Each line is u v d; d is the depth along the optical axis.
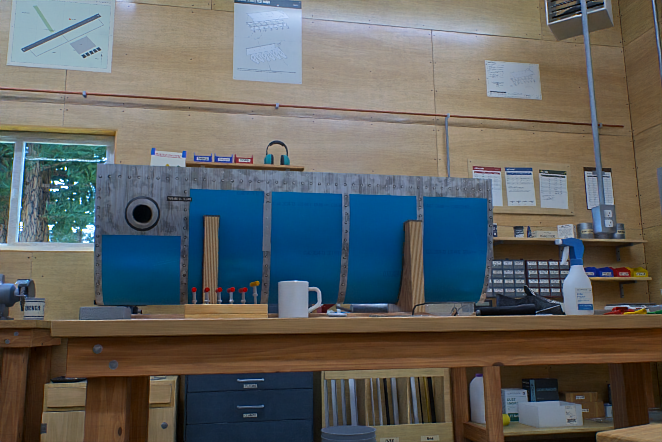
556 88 4.521
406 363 1.504
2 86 3.715
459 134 4.290
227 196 1.765
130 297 1.742
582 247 1.696
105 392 1.388
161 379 3.049
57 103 3.771
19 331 2.872
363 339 1.493
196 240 1.740
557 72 4.547
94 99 3.813
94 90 3.823
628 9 4.659
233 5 4.113
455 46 4.409
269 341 1.446
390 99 4.228
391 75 4.262
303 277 1.817
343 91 4.166
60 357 3.515
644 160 4.451
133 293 1.737
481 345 1.552
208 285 1.669
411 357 1.509
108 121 3.807
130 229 1.703
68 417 2.853
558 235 4.194
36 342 2.978
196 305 1.467
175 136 3.876
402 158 4.168
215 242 1.694
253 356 1.432
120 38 3.915
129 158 3.793
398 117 4.216
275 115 4.037
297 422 3.243
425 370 3.509
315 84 4.133
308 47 4.171
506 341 1.567
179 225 1.730
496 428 3.380
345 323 1.460
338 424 3.482
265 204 1.779
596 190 4.424
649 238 4.383
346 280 1.846
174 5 4.029
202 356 1.409
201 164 3.653
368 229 1.843
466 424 3.775
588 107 4.549
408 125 4.221
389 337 1.507
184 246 1.734
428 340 1.526
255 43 4.095
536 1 4.619
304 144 4.042
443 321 1.511
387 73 4.258
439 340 1.531
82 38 3.863
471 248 1.912
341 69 4.192
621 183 4.491
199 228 1.741
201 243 1.743
